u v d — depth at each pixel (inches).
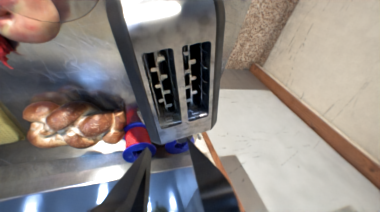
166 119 12.38
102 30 12.84
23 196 12.70
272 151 35.88
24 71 13.01
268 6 53.70
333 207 29.01
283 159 34.85
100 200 16.75
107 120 15.94
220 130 36.99
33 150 18.12
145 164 5.86
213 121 13.18
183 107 11.08
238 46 60.13
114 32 7.30
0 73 12.62
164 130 11.98
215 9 7.81
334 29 44.01
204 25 7.96
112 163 21.31
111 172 15.47
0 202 12.30
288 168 33.28
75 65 13.86
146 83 9.01
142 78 8.74
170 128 12.04
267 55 63.62
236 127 39.10
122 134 18.39
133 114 19.27
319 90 47.51
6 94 13.68
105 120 15.80
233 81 57.30
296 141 40.56
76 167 19.87
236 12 15.25
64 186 13.71
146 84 9.05
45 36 9.78
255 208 25.42
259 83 61.40
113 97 16.99
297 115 50.54
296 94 53.74
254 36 59.47
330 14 44.80
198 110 12.92
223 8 8.23
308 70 50.15
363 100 39.14
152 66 14.82
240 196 26.32
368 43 38.26
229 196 3.60
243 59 64.74
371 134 38.10
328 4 45.20
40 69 13.25
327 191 31.31
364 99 38.99
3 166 18.24
